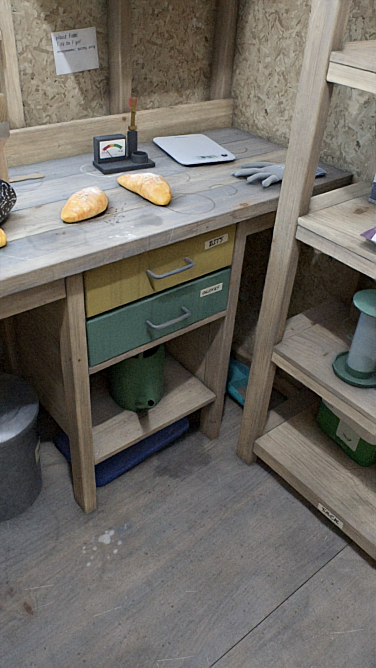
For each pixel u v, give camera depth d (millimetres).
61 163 1442
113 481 1670
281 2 1514
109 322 1239
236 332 2185
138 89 1622
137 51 1559
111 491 1641
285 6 1508
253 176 1392
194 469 1727
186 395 1692
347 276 1612
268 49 1601
